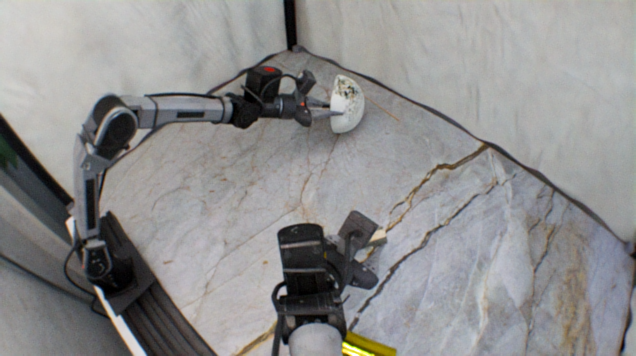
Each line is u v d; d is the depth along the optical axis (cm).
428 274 63.7
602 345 47.6
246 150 85.5
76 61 56.9
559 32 51.2
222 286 62.1
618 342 46.9
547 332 52.6
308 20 105.2
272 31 108.6
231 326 56.9
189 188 77.6
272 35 110.0
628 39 38.8
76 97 62.6
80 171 37.2
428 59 84.3
